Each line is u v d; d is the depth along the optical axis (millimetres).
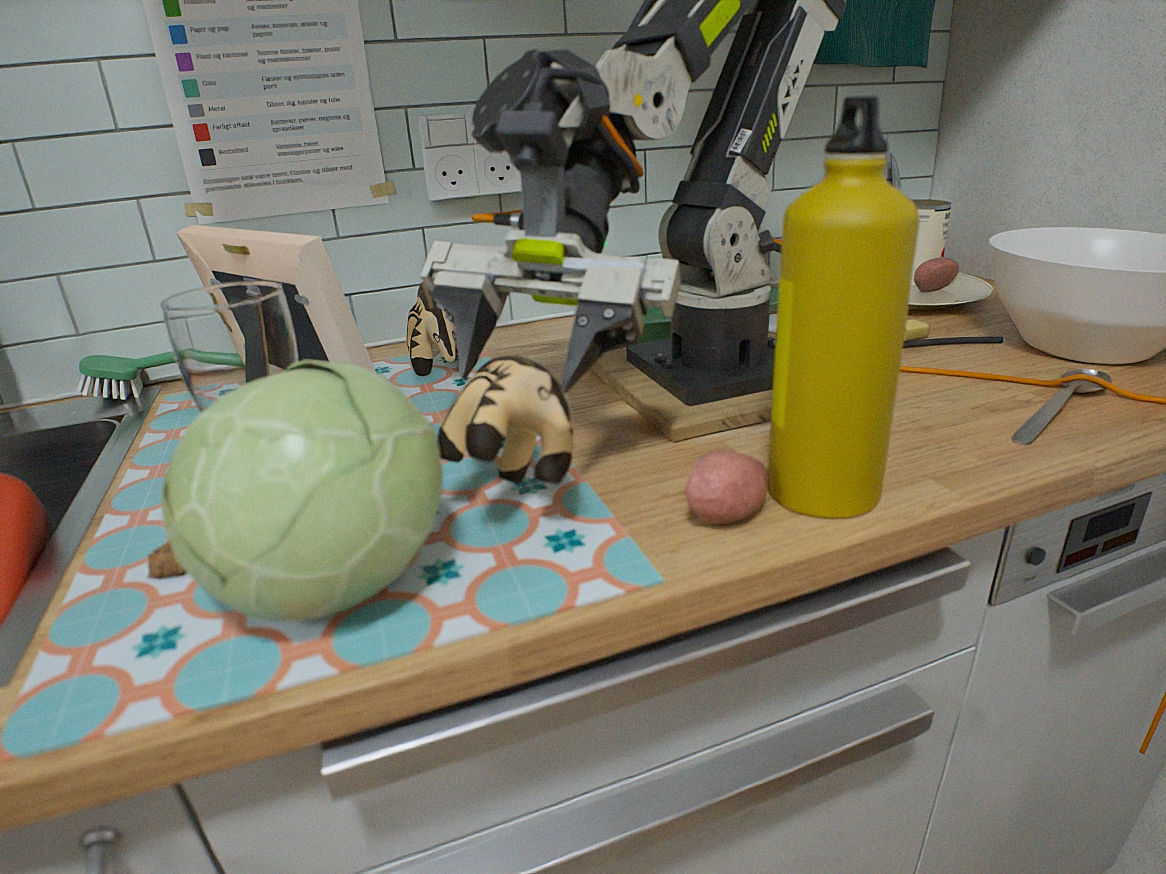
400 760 373
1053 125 885
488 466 565
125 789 331
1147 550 645
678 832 490
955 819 722
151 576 444
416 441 387
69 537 499
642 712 476
